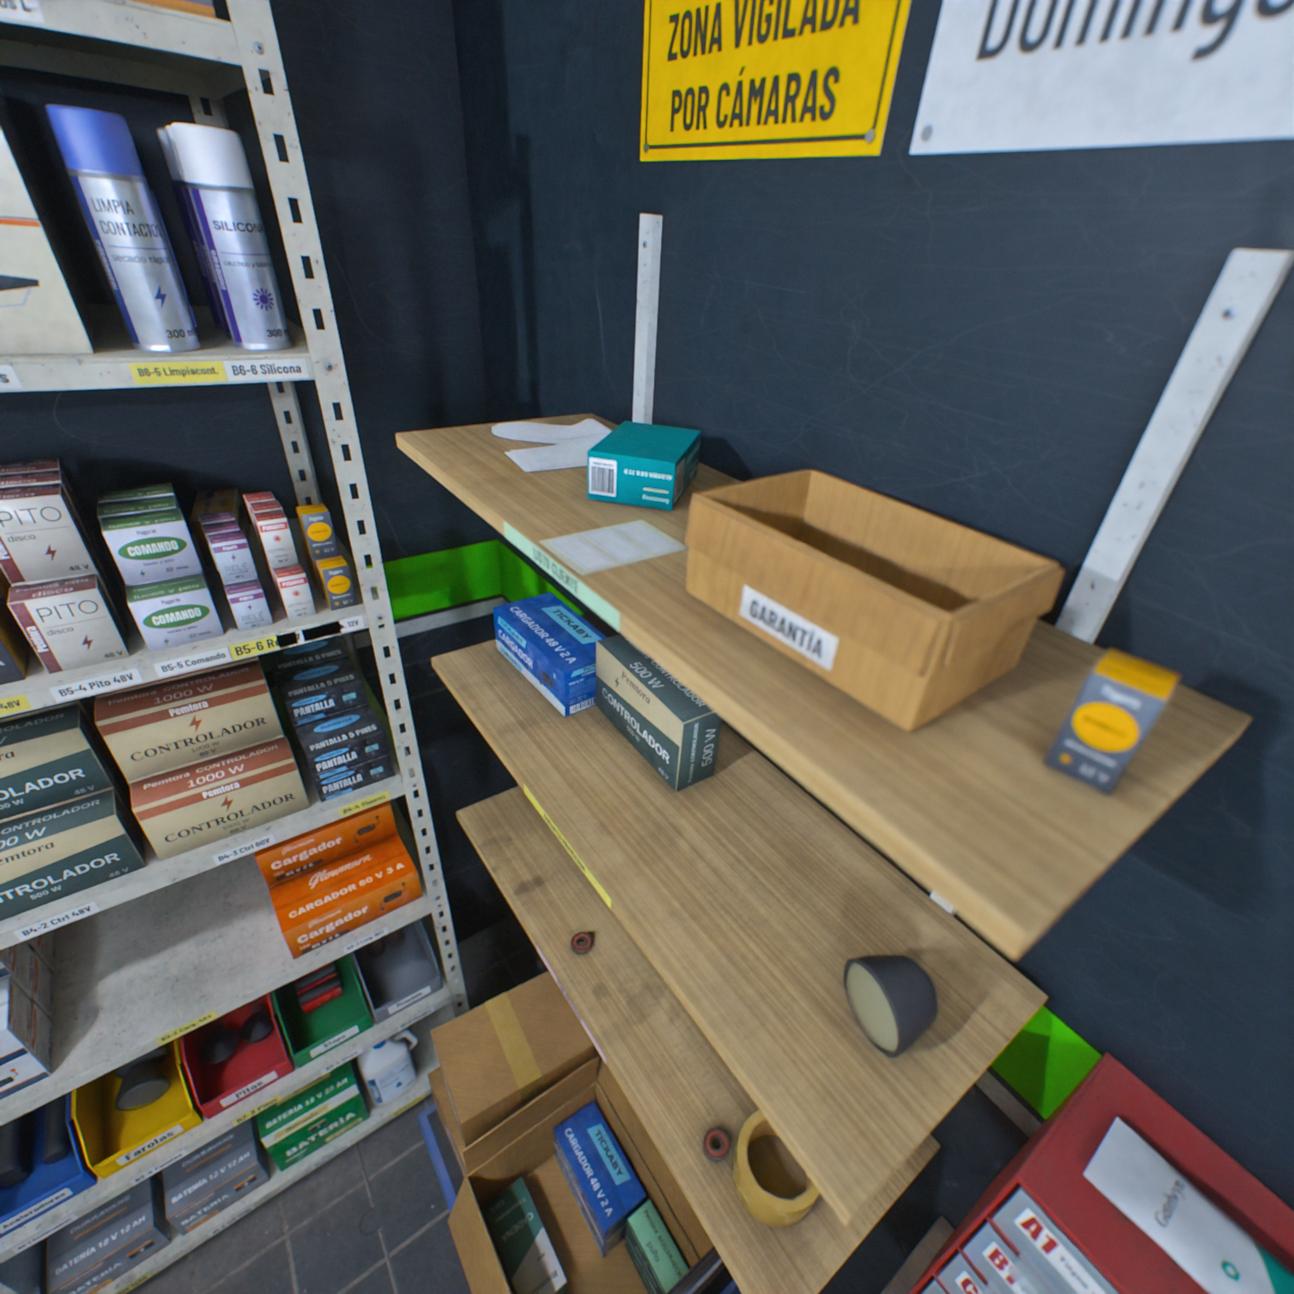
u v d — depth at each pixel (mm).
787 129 591
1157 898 525
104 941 1206
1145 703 324
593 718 913
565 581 543
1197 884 498
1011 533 535
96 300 913
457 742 1673
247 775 973
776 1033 570
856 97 533
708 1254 844
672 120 697
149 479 1040
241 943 1219
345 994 1484
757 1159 779
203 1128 1264
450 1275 1431
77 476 989
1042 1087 672
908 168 518
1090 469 475
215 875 1335
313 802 1074
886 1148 504
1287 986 471
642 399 860
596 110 793
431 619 1458
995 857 313
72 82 815
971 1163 792
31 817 879
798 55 563
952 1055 565
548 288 995
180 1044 1268
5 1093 995
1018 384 498
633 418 889
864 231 562
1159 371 427
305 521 888
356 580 1009
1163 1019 550
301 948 1196
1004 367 502
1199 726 414
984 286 497
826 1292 1212
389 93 989
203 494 1058
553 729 887
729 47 616
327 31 921
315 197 995
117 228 632
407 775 1121
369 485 1241
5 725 864
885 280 559
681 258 749
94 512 1020
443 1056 1328
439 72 1011
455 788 1745
